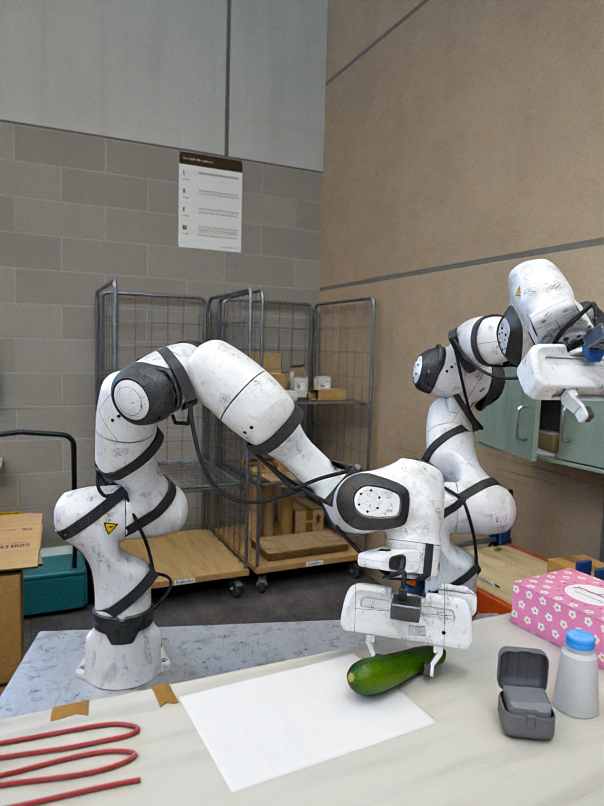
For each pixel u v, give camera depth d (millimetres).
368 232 3655
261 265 4064
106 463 1095
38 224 3467
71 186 3522
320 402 3442
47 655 1283
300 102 4073
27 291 3476
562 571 1174
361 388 3756
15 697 1126
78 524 1122
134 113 3632
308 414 4254
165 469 3693
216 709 830
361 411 3760
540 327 892
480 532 1269
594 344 845
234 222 3954
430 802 667
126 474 1100
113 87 3568
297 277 4183
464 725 808
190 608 3175
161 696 855
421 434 3198
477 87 2767
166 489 1183
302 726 797
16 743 745
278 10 3949
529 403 2009
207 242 3890
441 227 3022
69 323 3588
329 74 4081
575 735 791
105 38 3524
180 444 3942
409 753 749
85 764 712
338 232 3998
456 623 905
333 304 3956
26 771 694
